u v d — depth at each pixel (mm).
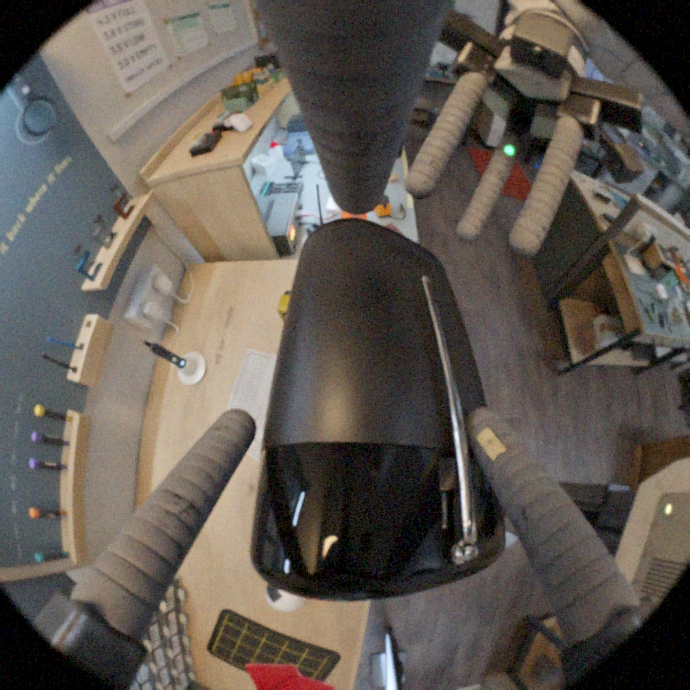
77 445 309
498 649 713
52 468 250
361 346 102
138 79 316
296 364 104
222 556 439
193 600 388
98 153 308
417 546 63
